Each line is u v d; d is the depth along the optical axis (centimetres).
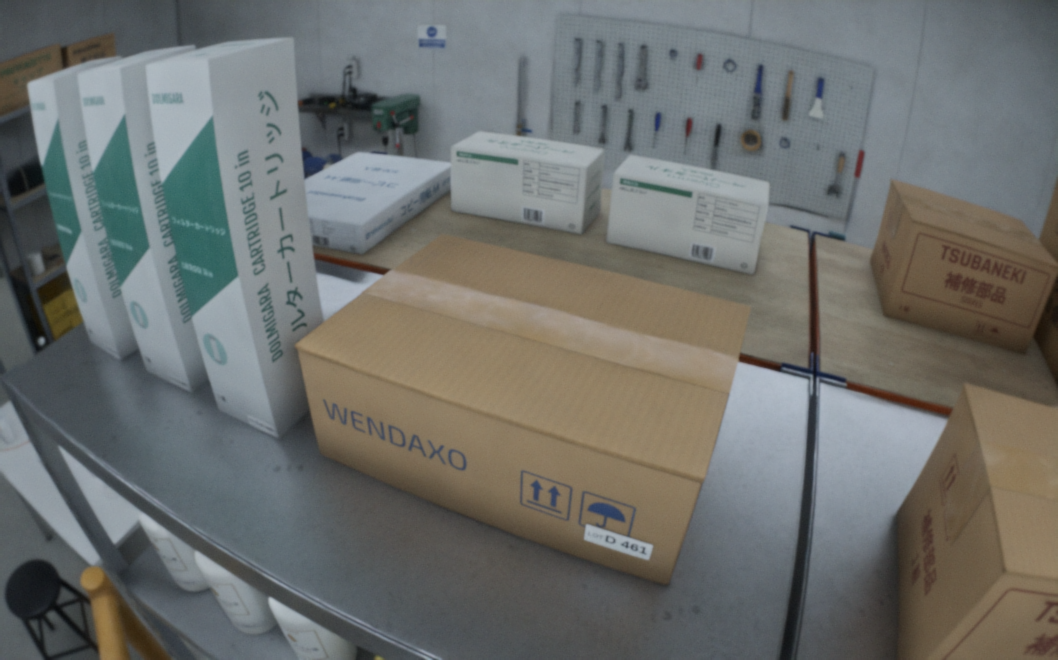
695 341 50.3
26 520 237.9
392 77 377.4
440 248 63.4
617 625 41.0
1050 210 73.9
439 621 41.0
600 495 41.9
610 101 330.9
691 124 317.5
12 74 260.1
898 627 38.2
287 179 49.1
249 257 47.3
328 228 89.1
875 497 50.8
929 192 83.0
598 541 44.3
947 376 67.2
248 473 52.0
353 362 46.5
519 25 329.5
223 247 45.8
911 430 58.7
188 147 42.1
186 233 47.2
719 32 289.3
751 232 84.7
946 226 70.5
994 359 70.6
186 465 51.9
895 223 80.3
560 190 94.3
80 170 53.0
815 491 52.1
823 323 77.2
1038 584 24.8
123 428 55.1
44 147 52.3
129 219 50.8
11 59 260.0
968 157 261.0
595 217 102.4
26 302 354.5
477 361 47.2
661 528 41.0
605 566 45.7
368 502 50.4
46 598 161.2
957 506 35.5
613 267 88.0
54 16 305.2
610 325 52.0
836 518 49.0
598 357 48.0
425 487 50.0
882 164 286.4
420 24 351.1
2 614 186.7
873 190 295.5
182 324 57.7
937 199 80.4
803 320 77.6
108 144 47.1
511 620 41.4
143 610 89.6
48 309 338.1
